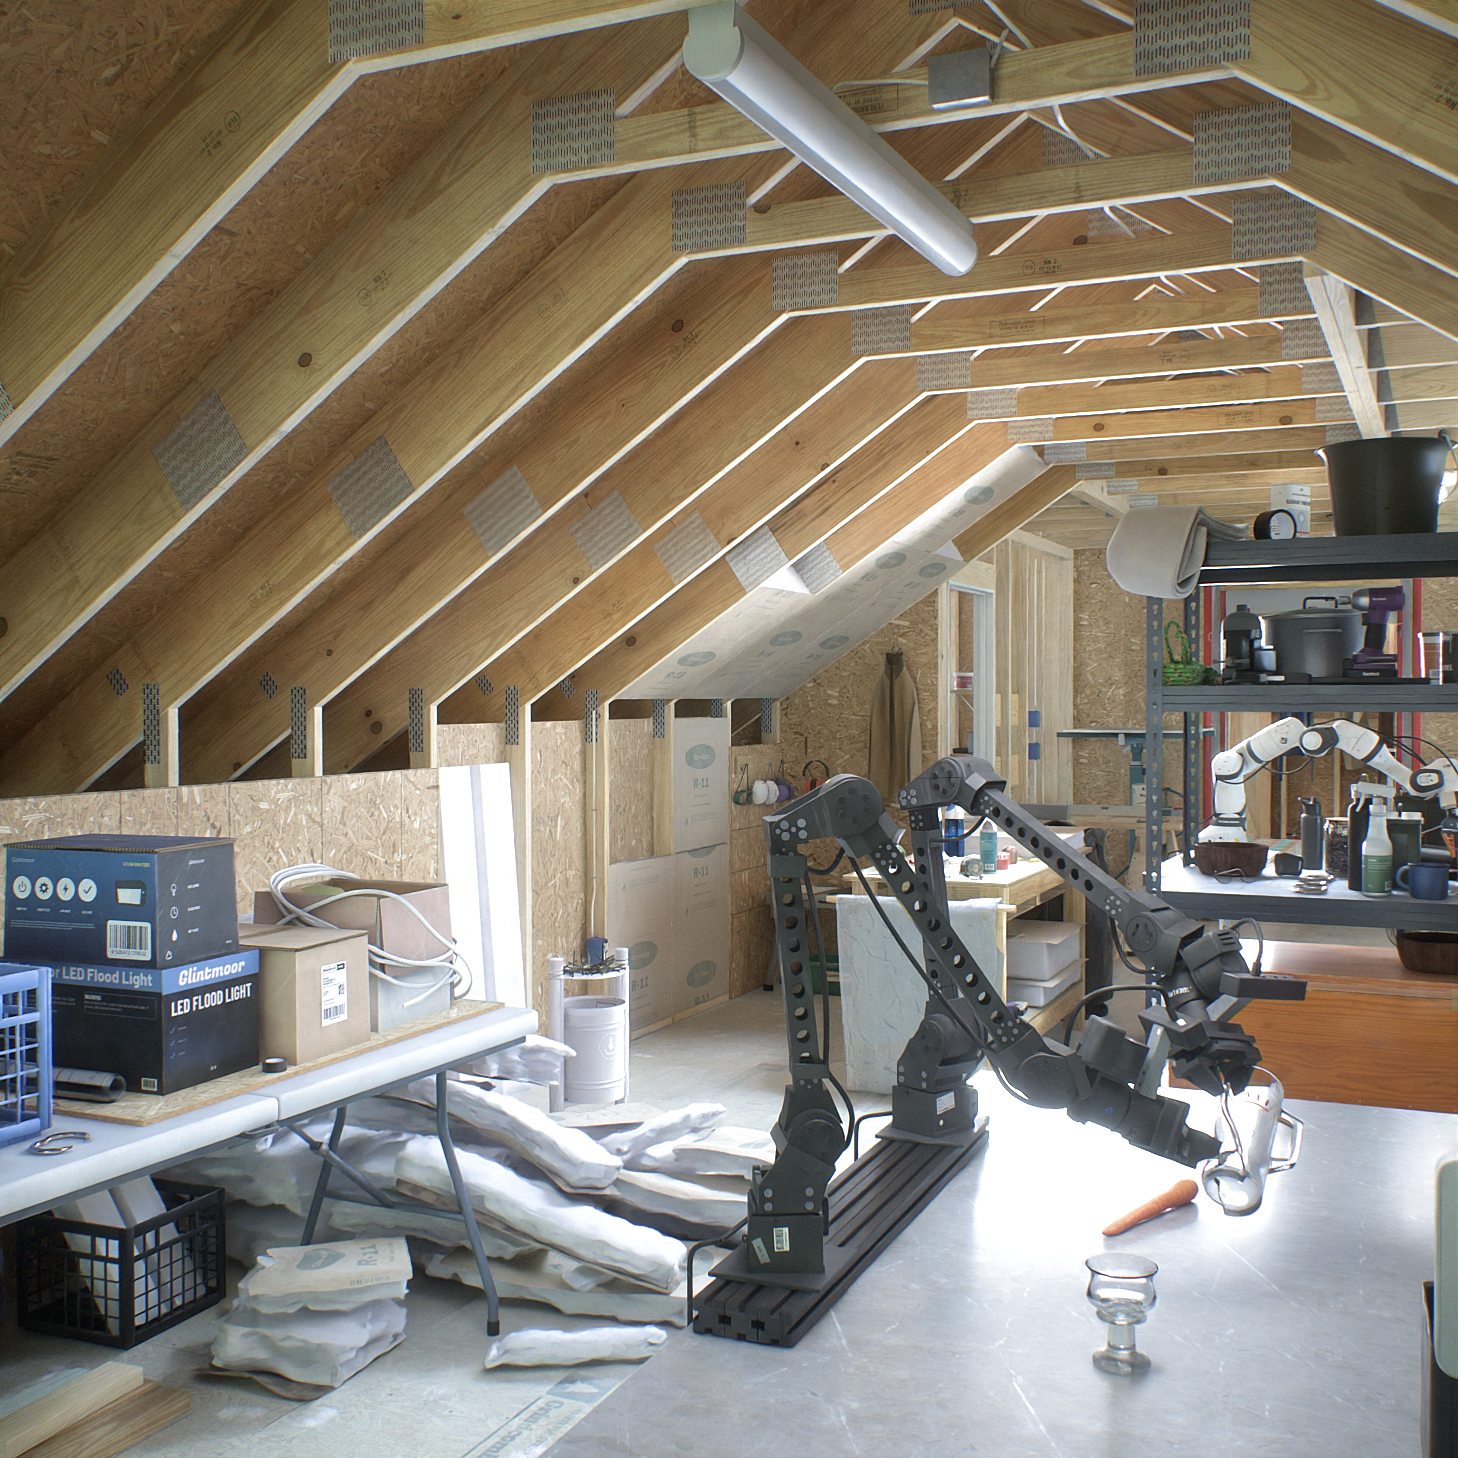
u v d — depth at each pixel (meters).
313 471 4.122
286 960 3.111
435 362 3.958
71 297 2.818
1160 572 3.701
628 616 5.814
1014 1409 1.600
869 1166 2.289
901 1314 1.846
